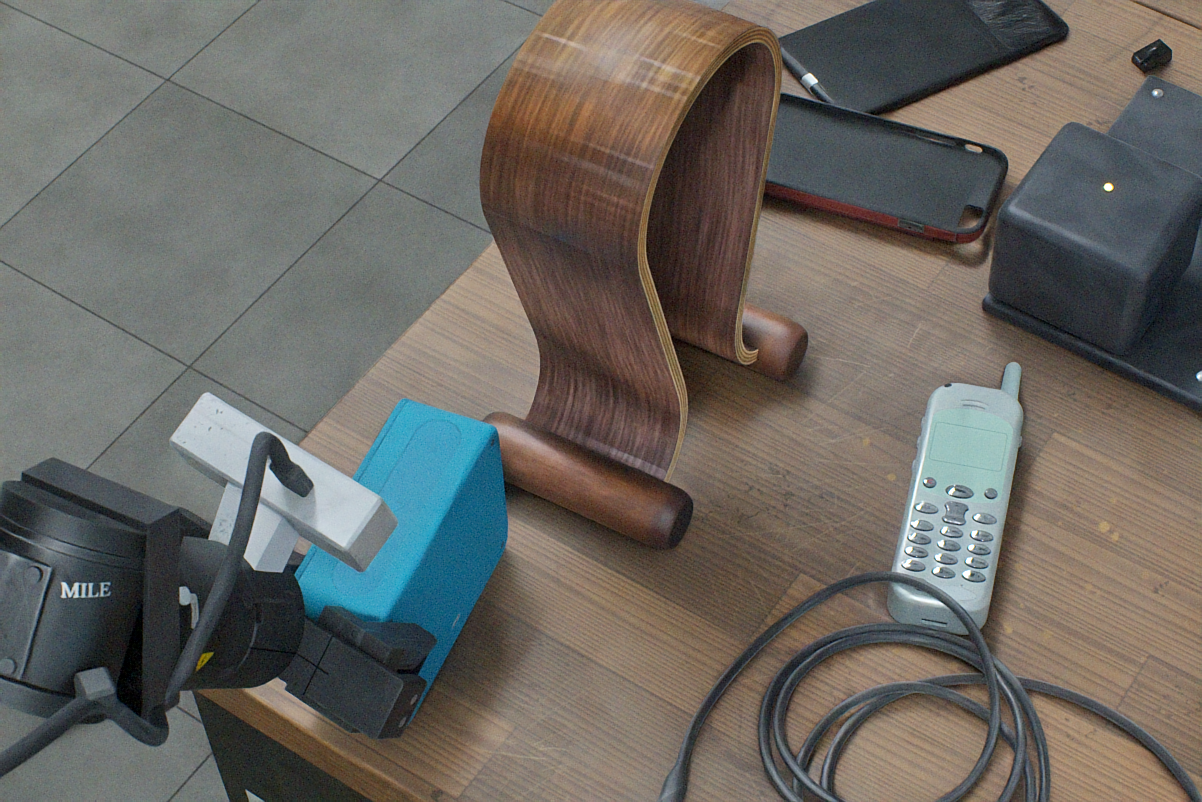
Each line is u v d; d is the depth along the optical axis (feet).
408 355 3.730
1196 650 3.299
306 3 8.982
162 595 2.493
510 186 3.033
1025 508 3.483
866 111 4.044
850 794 3.169
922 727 3.236
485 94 8.585
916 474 3.440
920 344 3.708
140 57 8.815
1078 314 3.606
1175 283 3.684
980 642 3.251
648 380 3.356
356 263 8.035
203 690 3.414
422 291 7.936
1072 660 3.299
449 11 8.912
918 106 4.077
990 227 3.875
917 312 3.753
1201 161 3.921
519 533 3.488
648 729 3.253
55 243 8.163
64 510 2.402
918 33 4.177
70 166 8.425
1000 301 3.719
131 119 8.580
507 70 8.670
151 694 2.522
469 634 3.370
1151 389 3.621
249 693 3.315
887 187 3.906
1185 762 3.175
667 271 3.480
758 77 3.217
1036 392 3.633
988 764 3.191
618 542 3.471
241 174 8.354
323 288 7.963
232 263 8.059
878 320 3.745
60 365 7.775
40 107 8.652
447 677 3.322
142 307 7.938
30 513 2.391
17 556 2.368
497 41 8.782
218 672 2.685
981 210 3.902
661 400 3.392
